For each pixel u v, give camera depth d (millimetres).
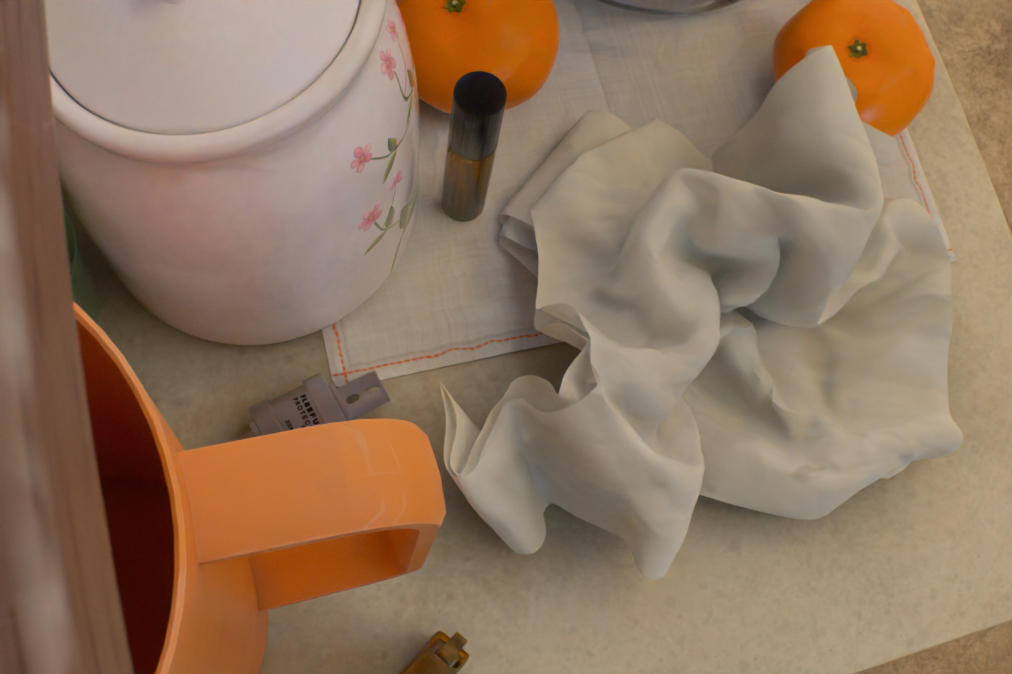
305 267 361
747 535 426
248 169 309
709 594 418
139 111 288
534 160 462
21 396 69
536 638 408
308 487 212
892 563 428
